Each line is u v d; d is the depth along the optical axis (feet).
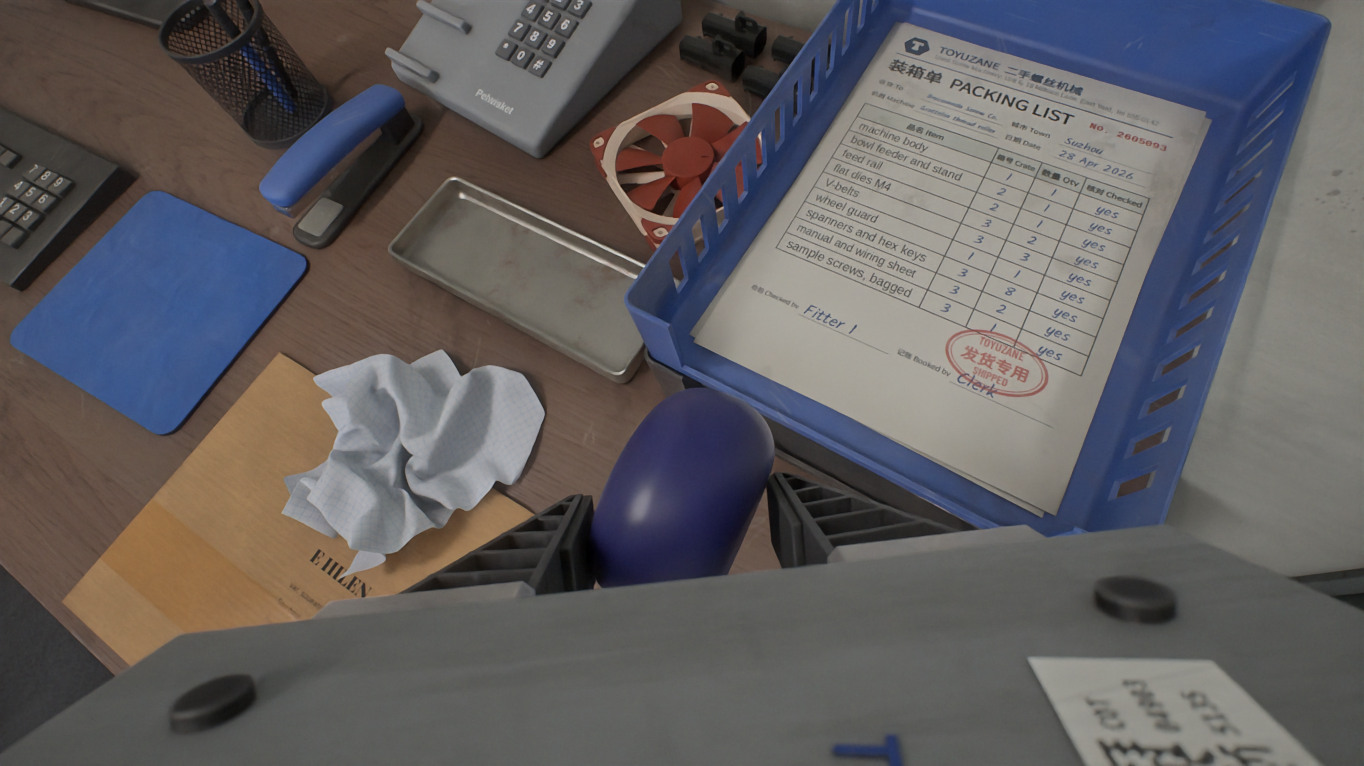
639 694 0.165
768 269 1.251
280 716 0.171
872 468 1.066
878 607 0.196
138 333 1.614
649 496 0.369
